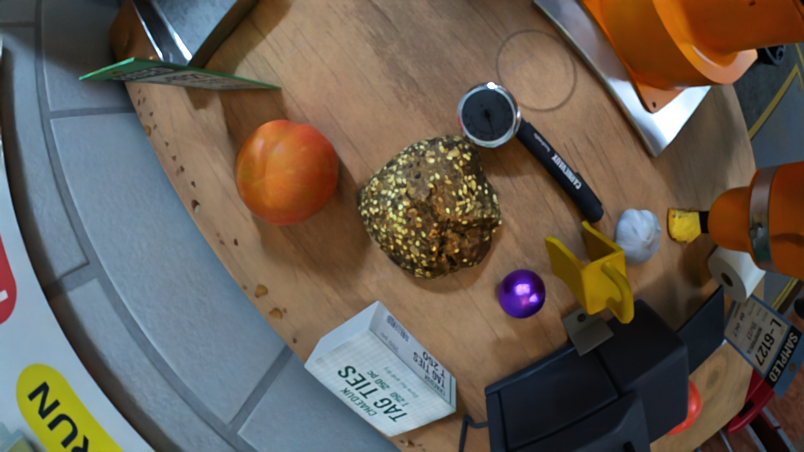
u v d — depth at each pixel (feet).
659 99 0.587
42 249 0.420
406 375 0.815
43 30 0.447
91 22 0.761
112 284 0.621
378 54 0.740
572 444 0.538
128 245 0.734
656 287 0.787
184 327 0.789
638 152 0.692
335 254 0.920
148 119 0.898
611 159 0.715
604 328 0.785
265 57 0.779
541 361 0.883
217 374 0.795
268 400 0.902
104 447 0.313
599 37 0.591
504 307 0.773
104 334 0.521
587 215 0.731
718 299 0.573
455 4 0.668
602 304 0.584
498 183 0.790
